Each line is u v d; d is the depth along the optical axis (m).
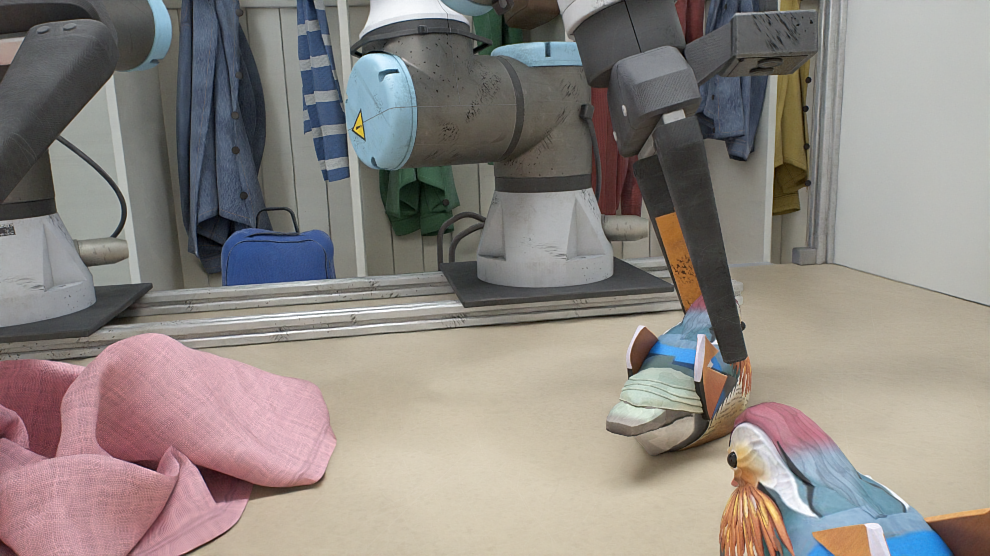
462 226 2.006
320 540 0.305
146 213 1.643
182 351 0.348
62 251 0.618
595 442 0.388
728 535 0.248
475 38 0.595
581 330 0.600
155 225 1.705
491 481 0.350
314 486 0.352
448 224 1.773
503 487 0.343
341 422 0.428
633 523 0.308
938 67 0.660
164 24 0.540
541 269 0.638
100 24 0.276
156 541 0.299
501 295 0.616
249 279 1.576
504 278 0.653
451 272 0.723
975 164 0.628
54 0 0.275
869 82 0.750
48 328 0.565
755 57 0.384
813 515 0.217
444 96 0.565
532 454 0.377
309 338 0.601
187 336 0.588
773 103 1.709
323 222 1.947
